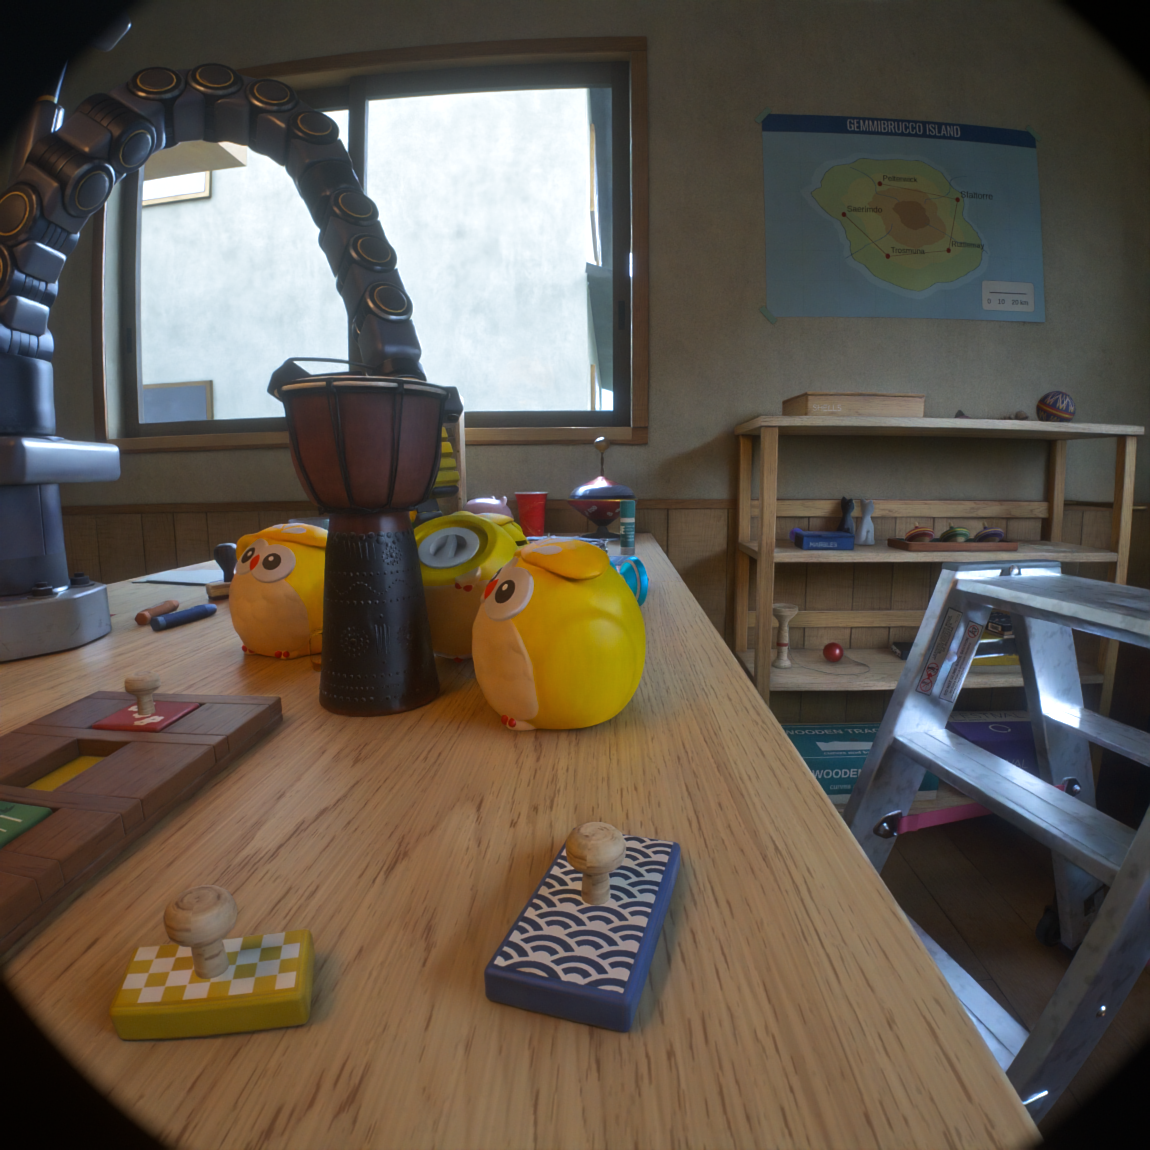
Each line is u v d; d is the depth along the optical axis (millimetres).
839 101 1482
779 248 1537
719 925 197
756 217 1529
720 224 1534
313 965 172
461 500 1534
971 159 1490
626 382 1624
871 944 184
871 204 1515
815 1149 119
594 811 269
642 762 316
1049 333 1546
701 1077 140
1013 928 1155
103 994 152
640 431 1598
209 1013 143
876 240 1527
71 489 1662
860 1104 129
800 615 1645
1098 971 498
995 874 1339
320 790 285
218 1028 144
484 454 1624
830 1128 124
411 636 389
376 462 353
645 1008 163
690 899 210
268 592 478
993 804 684
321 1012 158
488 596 361
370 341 523
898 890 1311
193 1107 122
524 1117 130
